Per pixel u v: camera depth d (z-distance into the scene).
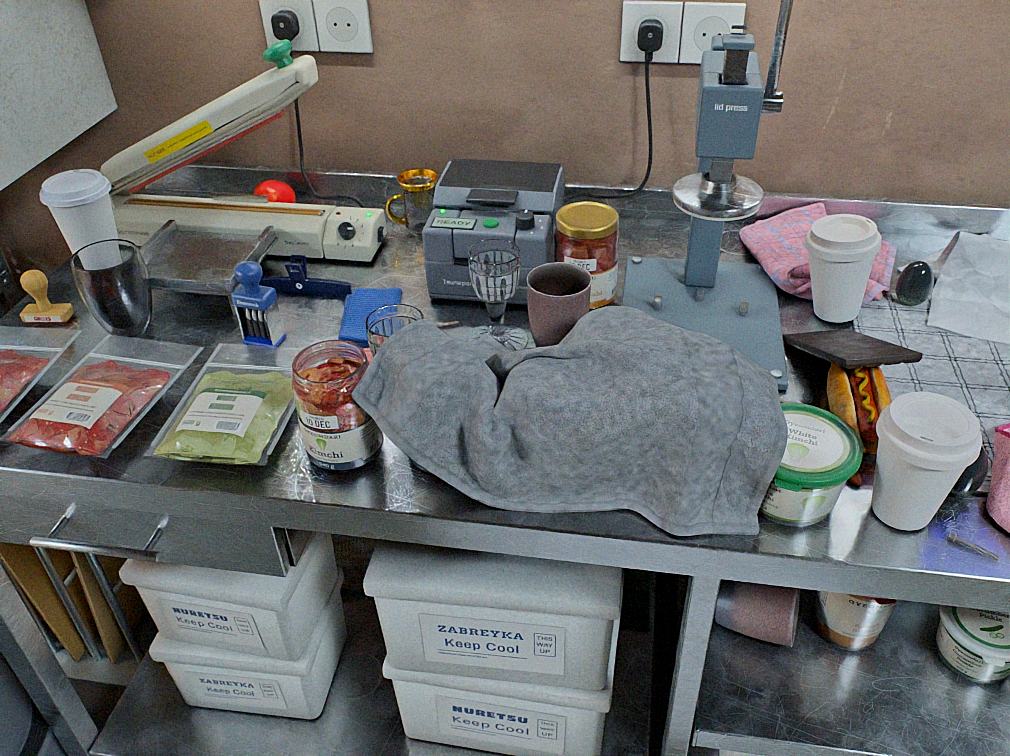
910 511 0.835
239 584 1.241
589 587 1.124
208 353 1.126
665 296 1.187
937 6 1.170
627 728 1.418
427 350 0.897
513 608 1.130
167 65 1.410
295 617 1.292
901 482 0.816
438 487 0.924
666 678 1.713
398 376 0.877
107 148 1.525
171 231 1.290
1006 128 1.252
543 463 0.859
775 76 0.952
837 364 0.972
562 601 1.109
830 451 0.843
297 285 1.229
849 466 0.825
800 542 0.853
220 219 1.303
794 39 1.226
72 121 1.361
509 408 0.840
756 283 1.209
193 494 0.933
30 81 1.264
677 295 1.189
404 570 1.153
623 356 0.843
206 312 1.203
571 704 1.243
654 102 1.314
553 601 1.110
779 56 0.936
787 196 1.333
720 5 1.207
